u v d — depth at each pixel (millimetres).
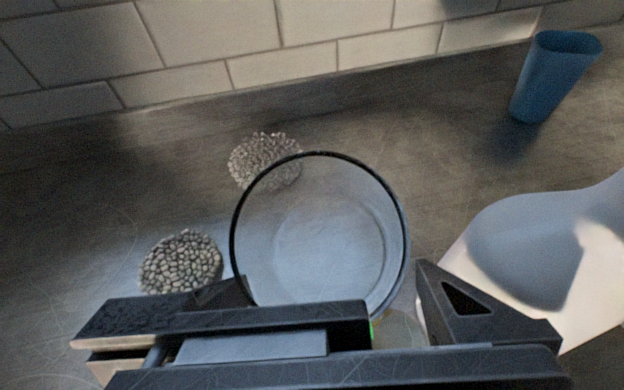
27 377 246
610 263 122
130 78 372
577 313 130
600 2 422
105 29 328
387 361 65
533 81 359
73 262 316
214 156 410
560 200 142
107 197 375
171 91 395
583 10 426
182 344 88
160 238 327
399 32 397
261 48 376
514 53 440
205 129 432
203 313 86
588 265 125
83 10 312
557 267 131
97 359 89
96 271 307
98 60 350
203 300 104
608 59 484
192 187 374
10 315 283
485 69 451
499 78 469
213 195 363
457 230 304
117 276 301
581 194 135
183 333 81
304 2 347
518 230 145
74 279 302
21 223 358
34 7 302
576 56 320
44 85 358
